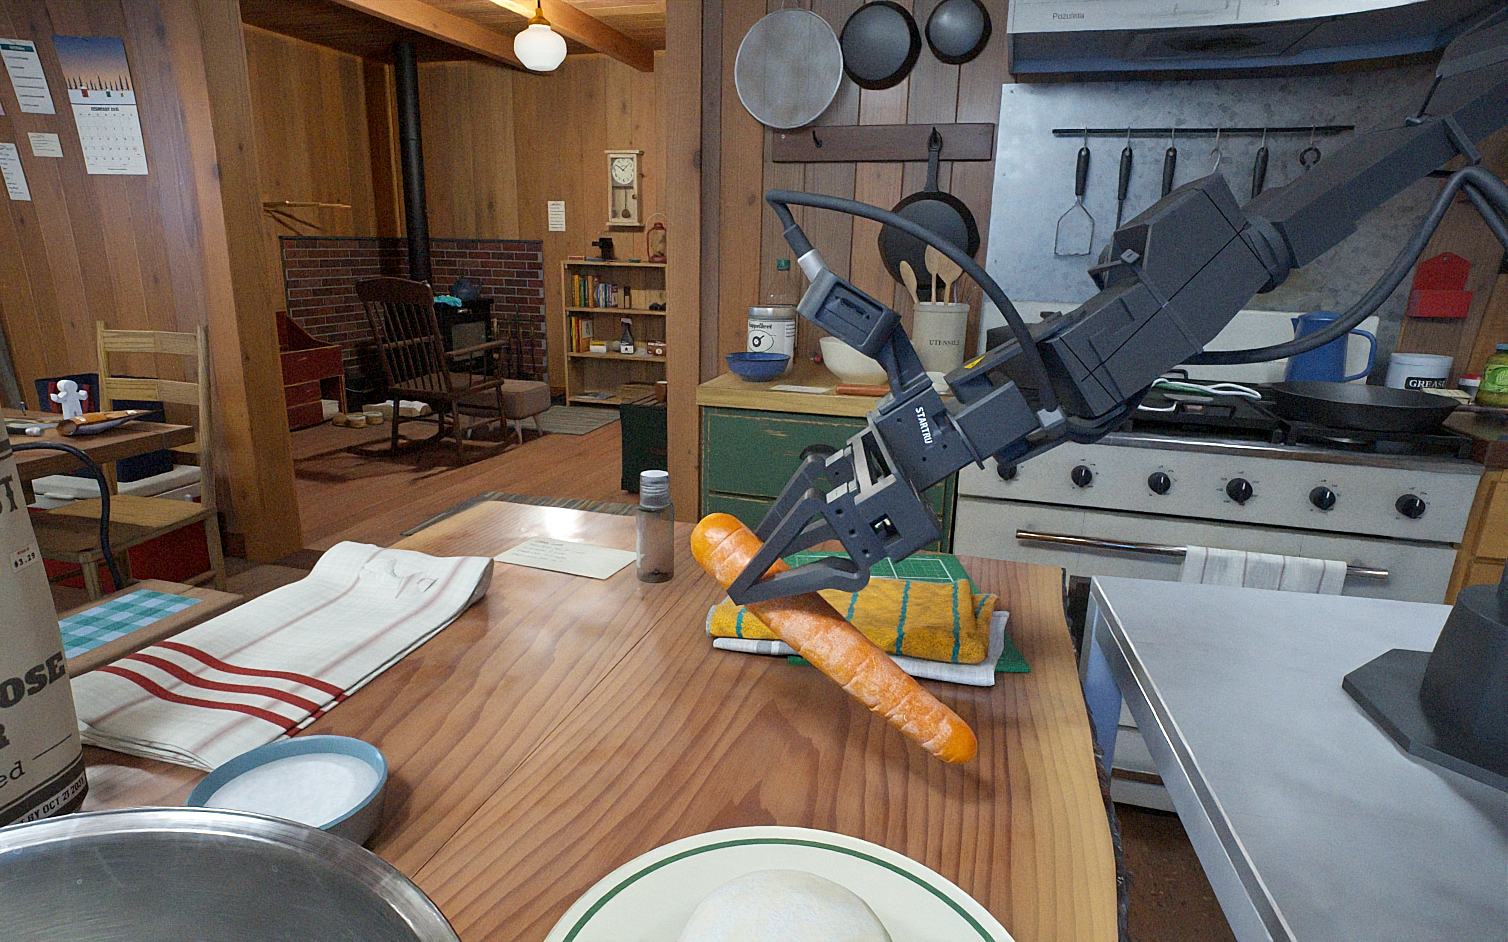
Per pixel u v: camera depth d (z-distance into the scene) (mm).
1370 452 1637
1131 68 2114
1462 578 1654
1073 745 541
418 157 6160
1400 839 460
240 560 3405
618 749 526
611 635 677
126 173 3116
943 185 2322
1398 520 1619
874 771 509
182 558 3177
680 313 2614
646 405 4245
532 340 6775
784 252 2492
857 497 400
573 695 587
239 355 3156
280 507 3407
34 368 3510
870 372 2004
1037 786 499
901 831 458
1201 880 1763
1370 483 1617
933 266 2235
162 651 599
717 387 1984
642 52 5948
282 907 259
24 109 3169
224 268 3076
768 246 2502
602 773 502
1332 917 404
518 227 6780
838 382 2090
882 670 447
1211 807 494
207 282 3138
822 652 452
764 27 2285
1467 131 414
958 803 482
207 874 264
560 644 661
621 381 6840
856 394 1902
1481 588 589
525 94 6484
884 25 2199
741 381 2078
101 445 1985
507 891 410
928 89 2272
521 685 599
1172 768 570
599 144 6415
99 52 3011
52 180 3227
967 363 466
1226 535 1715
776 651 639
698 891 394
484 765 508
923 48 2251
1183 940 1608
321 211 6260
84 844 261
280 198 5895
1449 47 469
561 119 6452
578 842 444
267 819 265
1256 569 1660
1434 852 452
